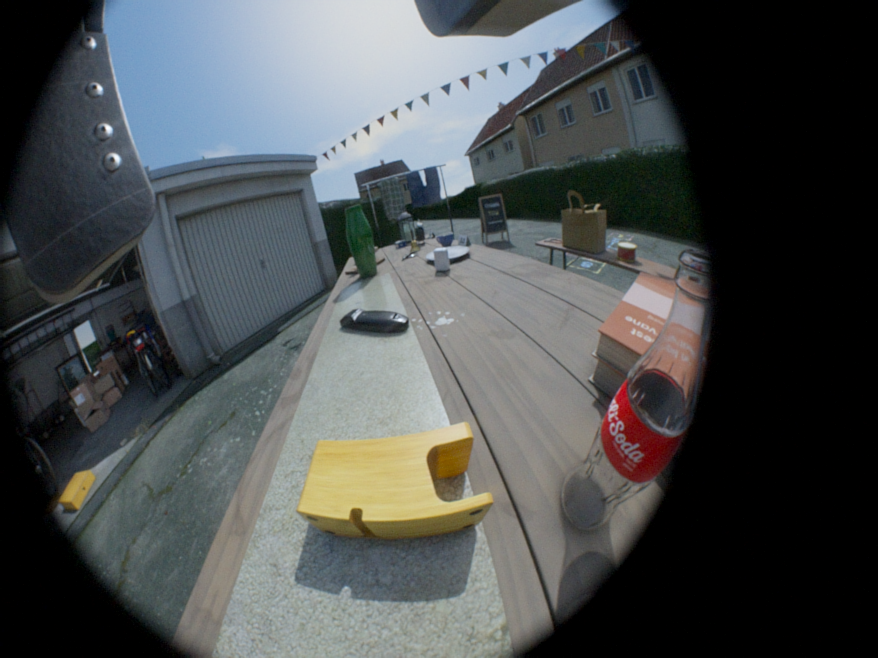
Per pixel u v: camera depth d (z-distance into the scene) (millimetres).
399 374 271
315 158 3532
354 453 123
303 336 2354
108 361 1918
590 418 79
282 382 1578
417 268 746
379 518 76
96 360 3687
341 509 86
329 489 100
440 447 108
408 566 67
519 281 370
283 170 3038
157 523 358
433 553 70
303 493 99
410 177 2500
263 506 129
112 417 1215
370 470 107
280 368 1805
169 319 1820
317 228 3878
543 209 4002
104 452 645
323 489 100
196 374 2045
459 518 68
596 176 1830
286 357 1981
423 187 2517
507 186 5429
